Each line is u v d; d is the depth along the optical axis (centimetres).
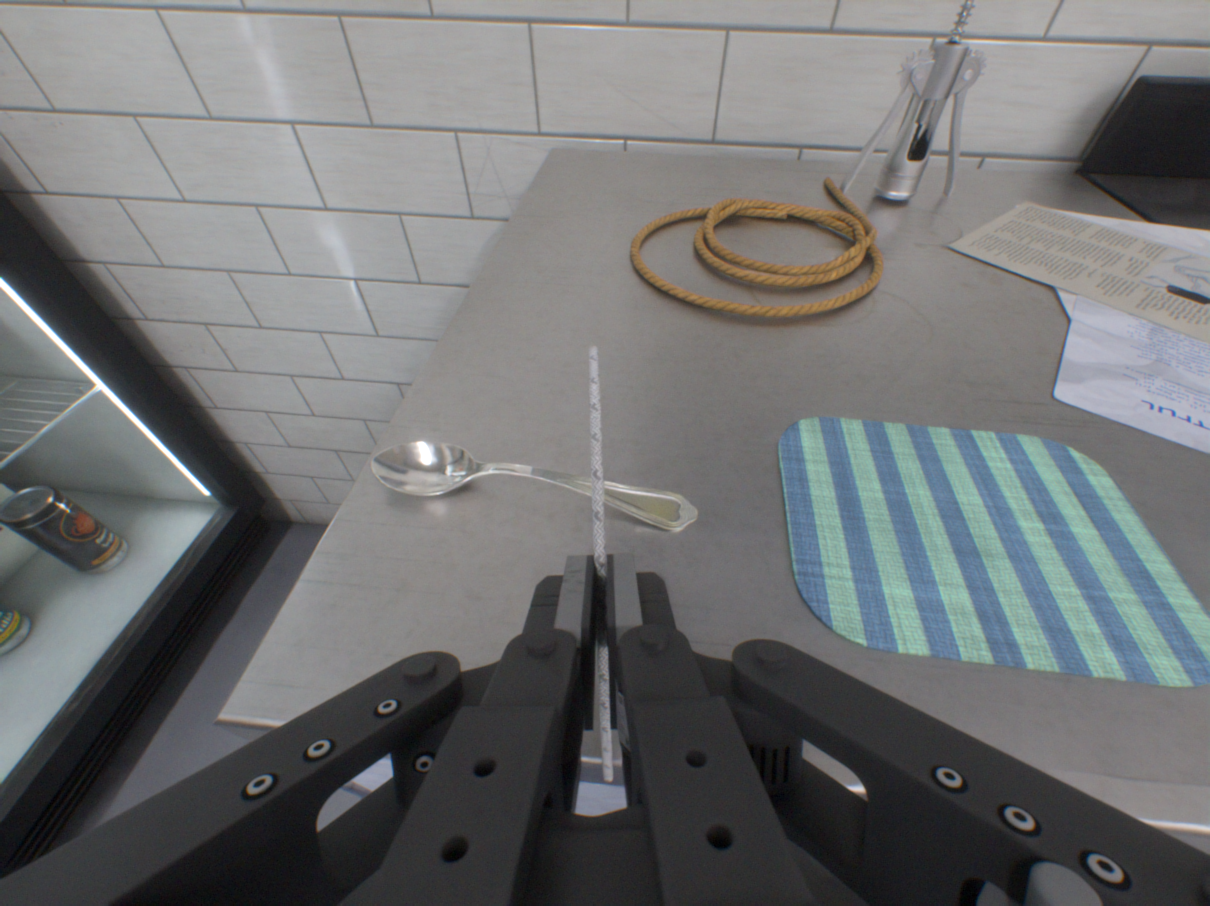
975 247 39.6
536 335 30.7
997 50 48.5
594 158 52.6
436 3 49.9
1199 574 20.2
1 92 59.8
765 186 48.0
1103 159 50.9
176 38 54.2
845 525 21.3
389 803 7.8
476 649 17.7
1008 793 5.5
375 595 19.0
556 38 51.1
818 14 47.9
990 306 33.9
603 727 13.6
